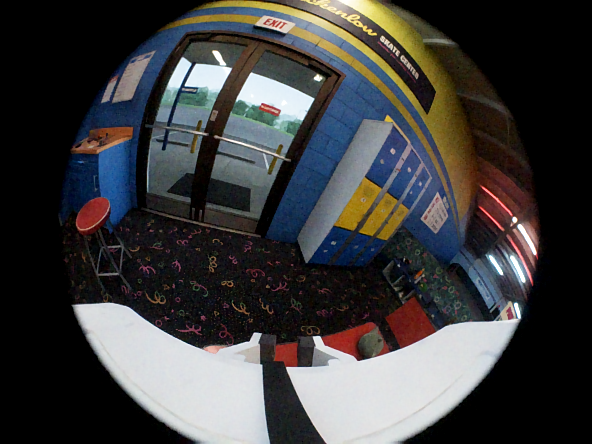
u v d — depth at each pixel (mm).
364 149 1218
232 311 992
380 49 645
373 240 1820
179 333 616
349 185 1336
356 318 1432
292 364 318
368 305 1680
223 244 1511
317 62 808
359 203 1365
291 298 1360
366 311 1576
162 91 572
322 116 1192
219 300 1010
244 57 668
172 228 1275
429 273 1860
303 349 66
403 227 2563
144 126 686
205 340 691
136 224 982
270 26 416
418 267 2089
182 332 636
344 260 1898
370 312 1583
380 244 1934
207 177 1300
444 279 1566
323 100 1117
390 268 2463
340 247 1697
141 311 523
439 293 1568
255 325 984
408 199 1537
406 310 706
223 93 859
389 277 2344
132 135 639
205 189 1366
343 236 1590
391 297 2013
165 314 652
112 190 603
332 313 1388
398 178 1298
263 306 1162
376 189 1313
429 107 1167
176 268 995
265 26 406
